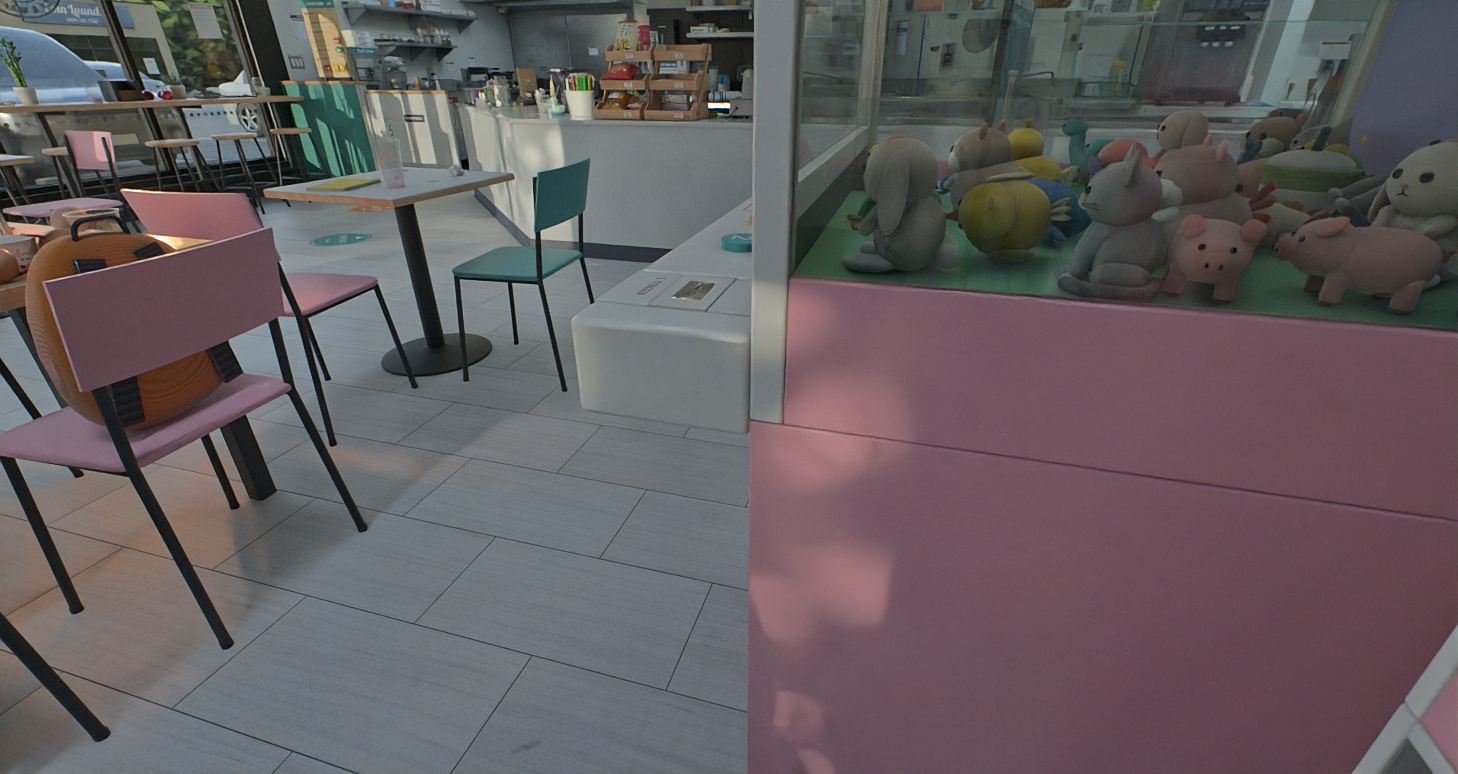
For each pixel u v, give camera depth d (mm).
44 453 1195
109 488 1853
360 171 6471
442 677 1271
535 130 3893
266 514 1742
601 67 9372
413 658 1313
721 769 1102
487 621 1401
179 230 1776
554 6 9022
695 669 1287
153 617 1412
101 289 1036
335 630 1379
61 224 1561
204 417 1319
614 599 1459
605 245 4096
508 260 2425
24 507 1296
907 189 539
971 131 763
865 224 585
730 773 1096
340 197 2120
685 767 1106
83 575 1531
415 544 1631
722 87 6021
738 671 1283
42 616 1416
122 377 1110
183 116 5357
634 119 3798
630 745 1142
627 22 3898
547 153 3936
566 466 1953
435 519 1722
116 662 1305
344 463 1970
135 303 1088
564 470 1934
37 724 1180
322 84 6156
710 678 1268
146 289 1097
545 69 8981
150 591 1484
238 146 5493
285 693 1239
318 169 6609
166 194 1701
